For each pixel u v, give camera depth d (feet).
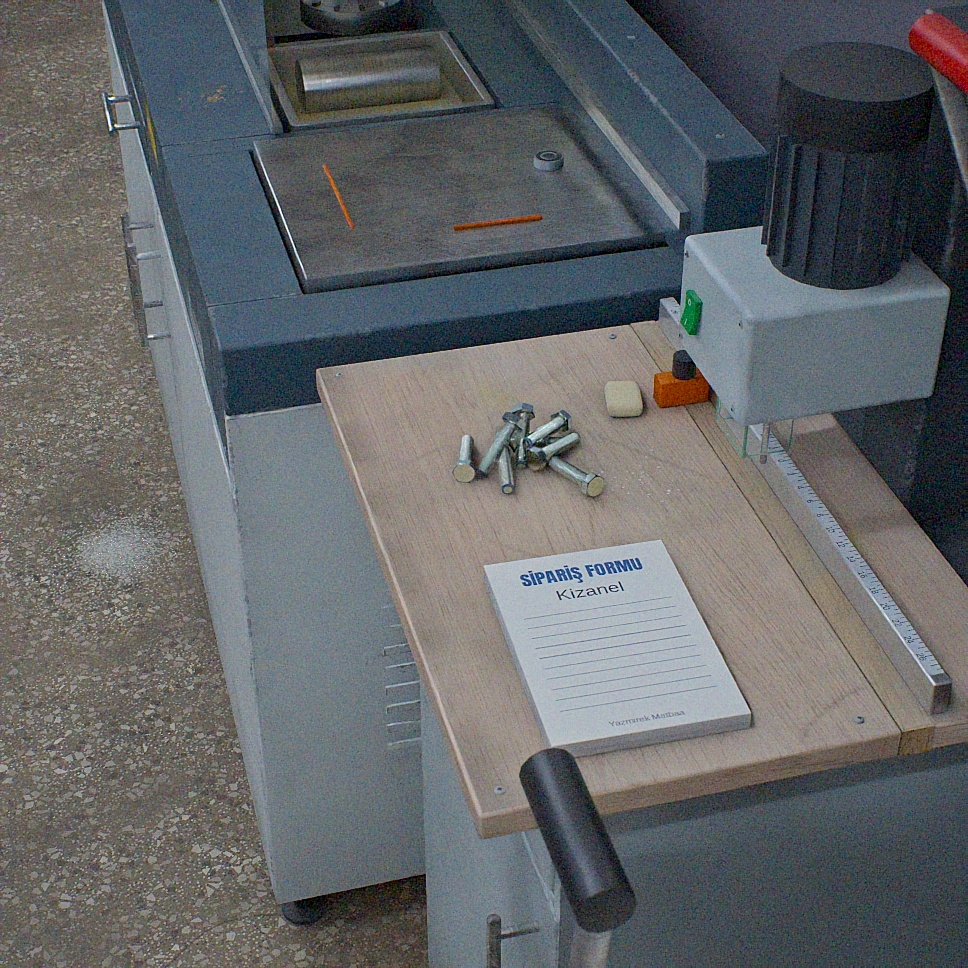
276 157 6.764
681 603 4.462
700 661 4.282
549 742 4.060
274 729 6.685
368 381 5.414
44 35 15.623
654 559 4.609
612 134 6.552
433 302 5.942
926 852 4.768
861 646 4.403
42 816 7.957
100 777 8.156
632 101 6.395
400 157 6.763
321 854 7.137
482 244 6.186
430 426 5.211
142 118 7.826
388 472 5.019
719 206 5.889
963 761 4.590
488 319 5.899
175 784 8.119
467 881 5.739
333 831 7.080
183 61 7.656
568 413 5.267
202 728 8.421
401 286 6.032
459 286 6.032
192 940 7.381
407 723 6.833
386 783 7.006
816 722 4.180
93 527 9.722
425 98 7.637
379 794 7.031
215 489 6.833
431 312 5.888
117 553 9.531
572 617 4.417
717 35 6.986
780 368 4.409
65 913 7.499
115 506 9.881
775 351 4.374
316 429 5.966
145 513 9.827
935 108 4.379
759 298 4.374
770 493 4.935
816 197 4.288
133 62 7.875
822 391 4.487
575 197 6.484
